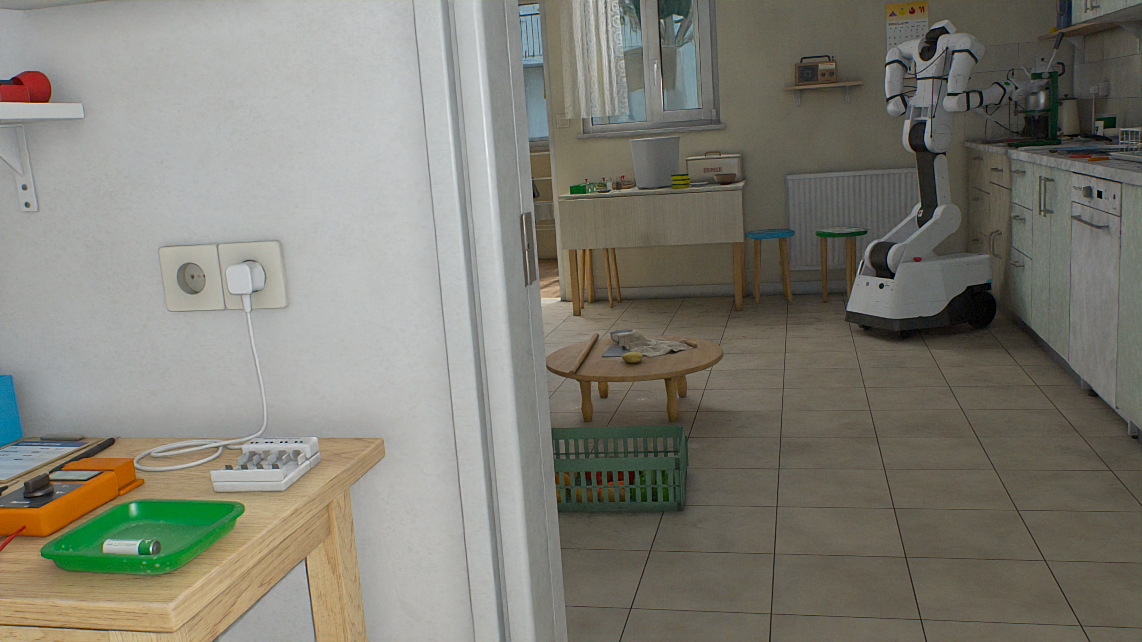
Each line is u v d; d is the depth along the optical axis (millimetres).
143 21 1185
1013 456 3255
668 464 2977
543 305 6700
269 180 1189
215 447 1210
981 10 5889
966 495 2962
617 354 4063
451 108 1091
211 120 1190
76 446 1247
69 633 863
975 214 5872
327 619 1188
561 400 4322
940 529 2740
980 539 2659
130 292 1261
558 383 4614
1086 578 2404
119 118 1216
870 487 3078
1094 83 5438
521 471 1181
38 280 1287
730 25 6213
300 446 1095
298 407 1241
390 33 1122
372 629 1280
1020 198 4635
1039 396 3880
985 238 5575
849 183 6127
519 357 1186
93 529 926
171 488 1072
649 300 6597
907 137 5105
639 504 3015
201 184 1210
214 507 952
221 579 862
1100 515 2755
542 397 1339
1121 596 2307
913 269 4927
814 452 3431
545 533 1327
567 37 6337
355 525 1256
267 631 1316
